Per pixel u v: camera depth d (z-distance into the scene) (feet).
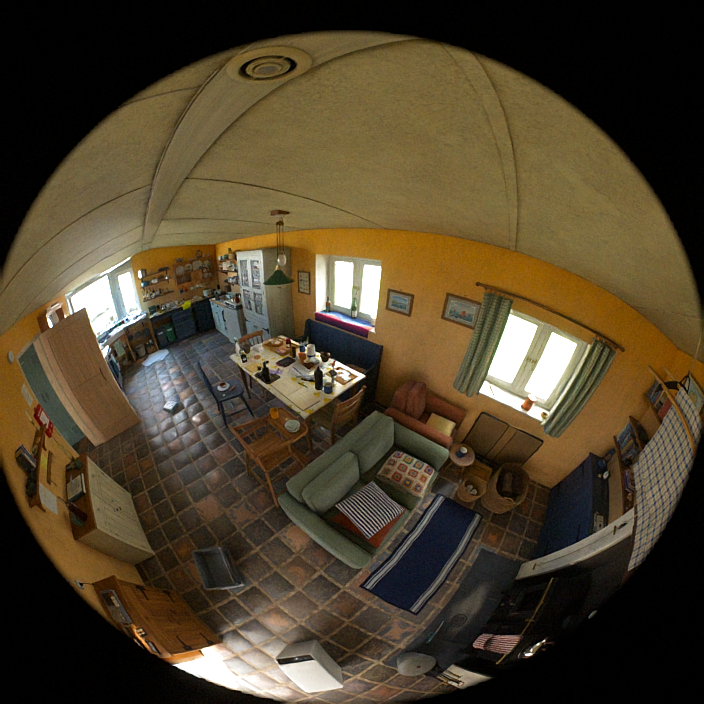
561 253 2.514
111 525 2.178
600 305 2.872
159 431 7.419
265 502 5.762
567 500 3.810
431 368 7.538
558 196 0.999
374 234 6.527
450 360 6.905
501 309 4.723
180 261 12.817
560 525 3.262
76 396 4.360
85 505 1.729
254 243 11.063
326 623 2.526
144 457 6.096
